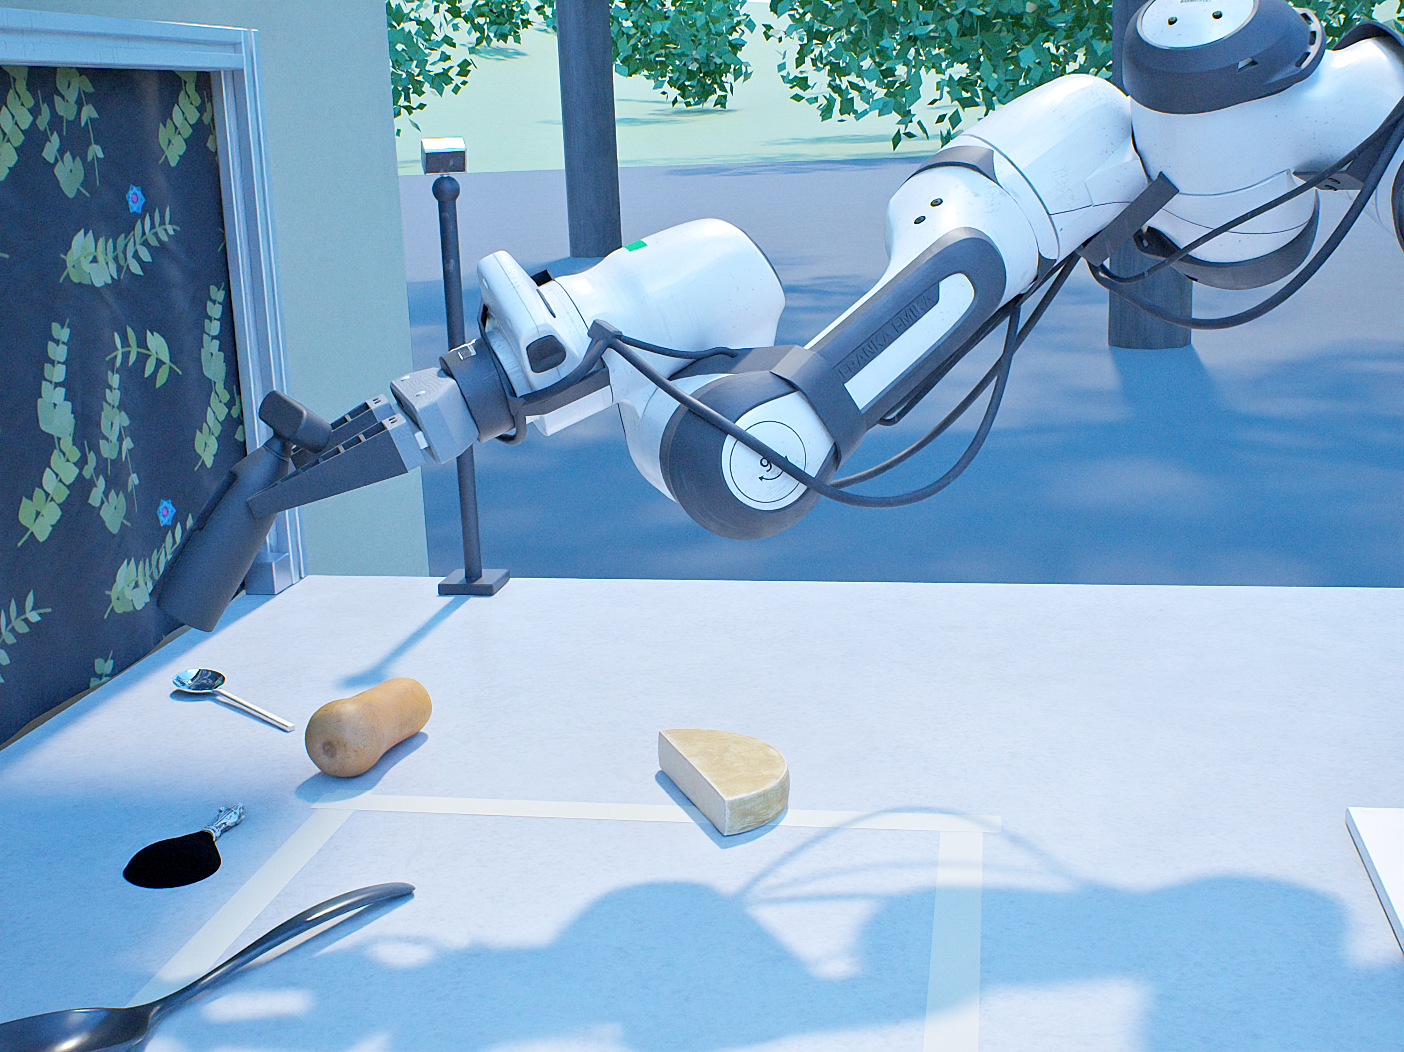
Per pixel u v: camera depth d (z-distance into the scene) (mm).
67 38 1368
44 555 1415
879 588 1695
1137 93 1049
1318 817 1115
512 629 1607
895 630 1557
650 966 957
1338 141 1022
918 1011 897
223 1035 898
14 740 1501
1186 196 1080
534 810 1181
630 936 993
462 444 1015
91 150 1477
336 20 2215
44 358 1406
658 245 1056
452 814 1180
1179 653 1459
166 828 1173
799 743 1288
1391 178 986
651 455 1055
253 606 1719
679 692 1413
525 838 1136
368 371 2339
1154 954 945
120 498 1524
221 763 1292
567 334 1026
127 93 1534
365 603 1715
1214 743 1252
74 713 1417
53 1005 935
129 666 1538
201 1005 930
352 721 1231
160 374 1606
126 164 1538
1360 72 1018
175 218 1631
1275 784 1172
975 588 1681
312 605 1715
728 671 1461
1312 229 1114
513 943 990
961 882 1045
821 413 998
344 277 2251
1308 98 1027
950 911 1007
